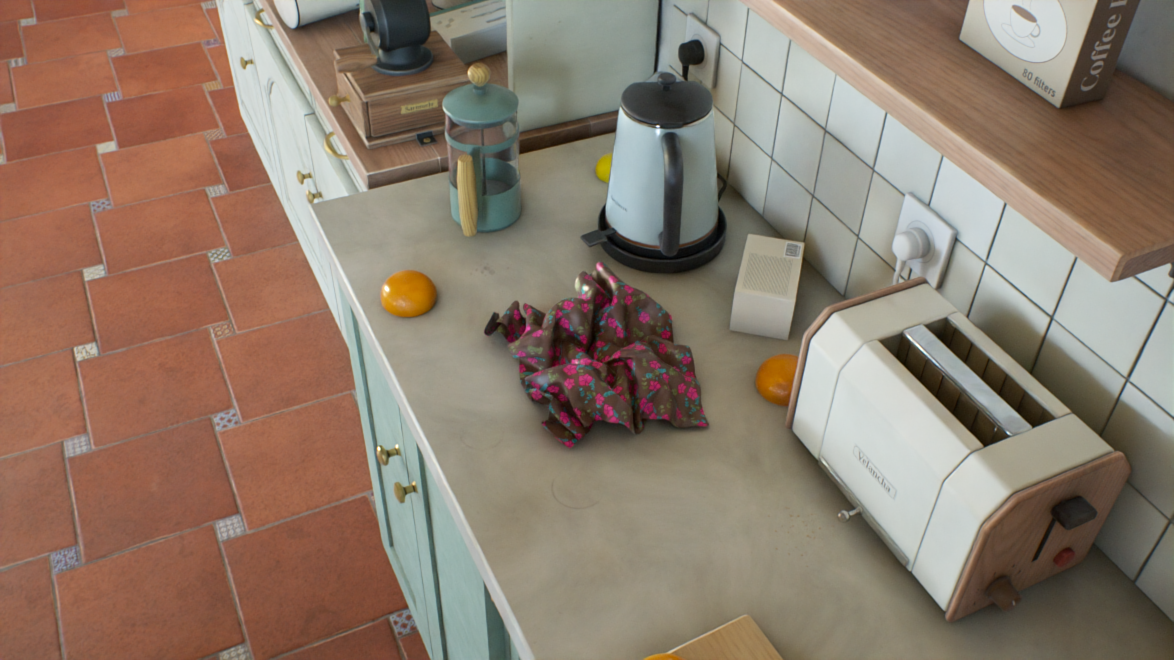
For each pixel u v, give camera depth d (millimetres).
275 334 2696
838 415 1125
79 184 3168
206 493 2311
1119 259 751
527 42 1628
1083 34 856
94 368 2590
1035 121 883
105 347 2646
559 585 1082
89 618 2075
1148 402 1017
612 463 1205
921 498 1030
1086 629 1057
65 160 3262
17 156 3272
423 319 1381
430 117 1705
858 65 954
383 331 1362
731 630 1029
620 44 1705
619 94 1765
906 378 1050
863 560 1114
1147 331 995
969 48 978
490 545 1117
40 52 3767
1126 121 886
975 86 925
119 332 2689
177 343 2663
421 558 1659
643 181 1392
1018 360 1161
